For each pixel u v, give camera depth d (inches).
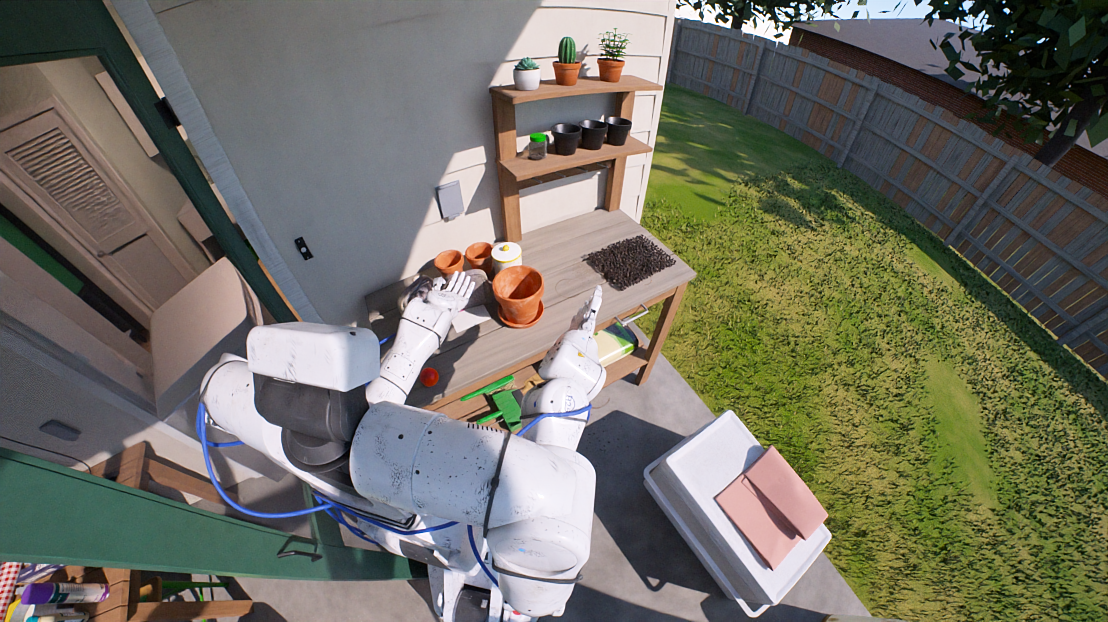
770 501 45.52
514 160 43.63
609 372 69.64
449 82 33.94
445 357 41.64
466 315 45.85
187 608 28.11
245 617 39.13
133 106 13.82
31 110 6.56
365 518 14.84
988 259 118.26
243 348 26.78
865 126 159.18
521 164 42.81
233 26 16.92
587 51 38.71
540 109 42.94
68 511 6.10
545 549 10.00
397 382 24.78
